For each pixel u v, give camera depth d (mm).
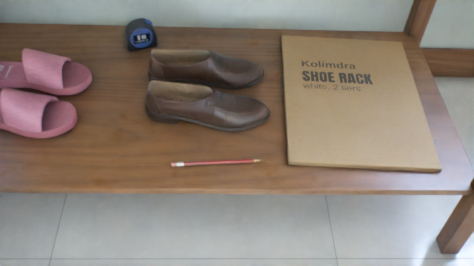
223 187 933
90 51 1183
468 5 1325
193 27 1265
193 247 1071
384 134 1027
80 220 1103
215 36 1244
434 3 1213
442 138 1044
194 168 960
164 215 1122
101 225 1097
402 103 1093
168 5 1301
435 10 1333
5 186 912
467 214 978
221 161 966
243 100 1041
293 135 1014
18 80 1071
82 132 1009
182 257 1054
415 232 1122
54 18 1321
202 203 1148
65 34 1222
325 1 1305
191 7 1307
